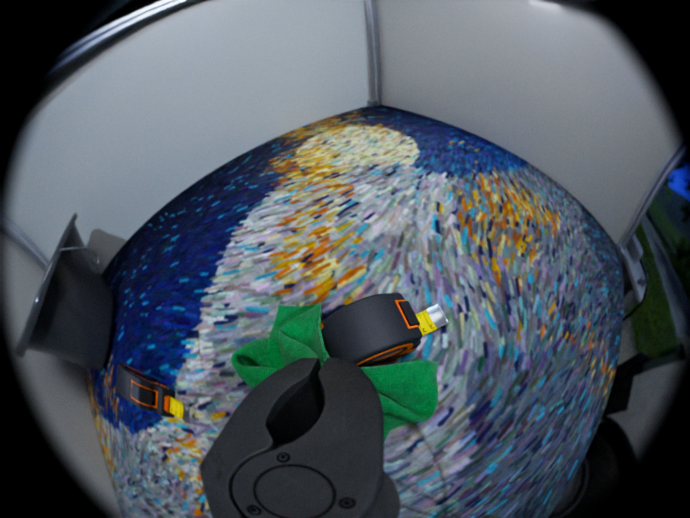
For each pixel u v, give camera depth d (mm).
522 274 252
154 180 396
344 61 542
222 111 430
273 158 503
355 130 568
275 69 437
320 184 404
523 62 228
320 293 266
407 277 269
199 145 446
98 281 205
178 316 254
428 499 101
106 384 143
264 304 261
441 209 339
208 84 342
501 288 244
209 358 218
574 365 149
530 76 249
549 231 294
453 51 377
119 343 214
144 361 204
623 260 249
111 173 257
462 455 133
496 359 192
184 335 236
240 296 270
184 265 314
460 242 295
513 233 298
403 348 175
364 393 85
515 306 226
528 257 267
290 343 165
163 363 207
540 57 158
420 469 132
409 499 107
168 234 375
